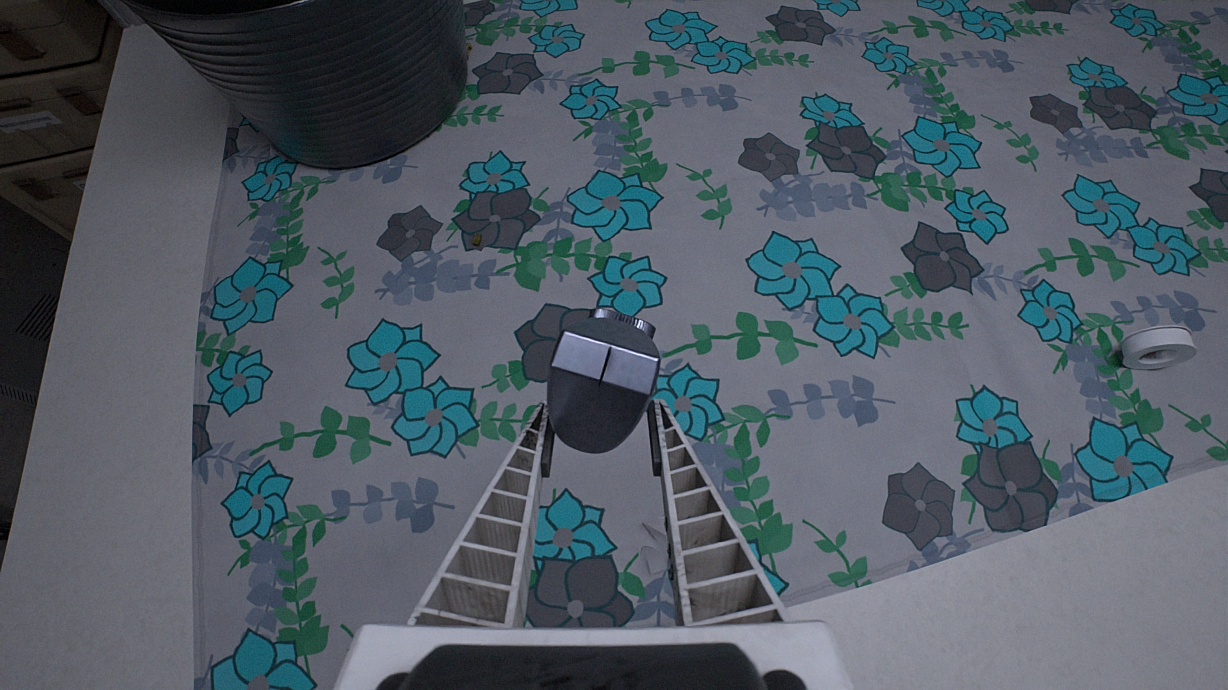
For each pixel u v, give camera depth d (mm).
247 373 552
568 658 56
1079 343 533
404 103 590
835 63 698
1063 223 592
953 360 530
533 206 617
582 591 464
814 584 459
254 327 573
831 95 674
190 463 517
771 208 607
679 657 56
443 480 504
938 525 472
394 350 556
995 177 619
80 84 1027
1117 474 481
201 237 626
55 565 481
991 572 455
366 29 486
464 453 513
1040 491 476
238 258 610
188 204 648
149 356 566
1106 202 602
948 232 590
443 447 516
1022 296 557
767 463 500
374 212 625
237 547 484
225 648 450
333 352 558
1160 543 456
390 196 633
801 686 68
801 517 481
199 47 466
